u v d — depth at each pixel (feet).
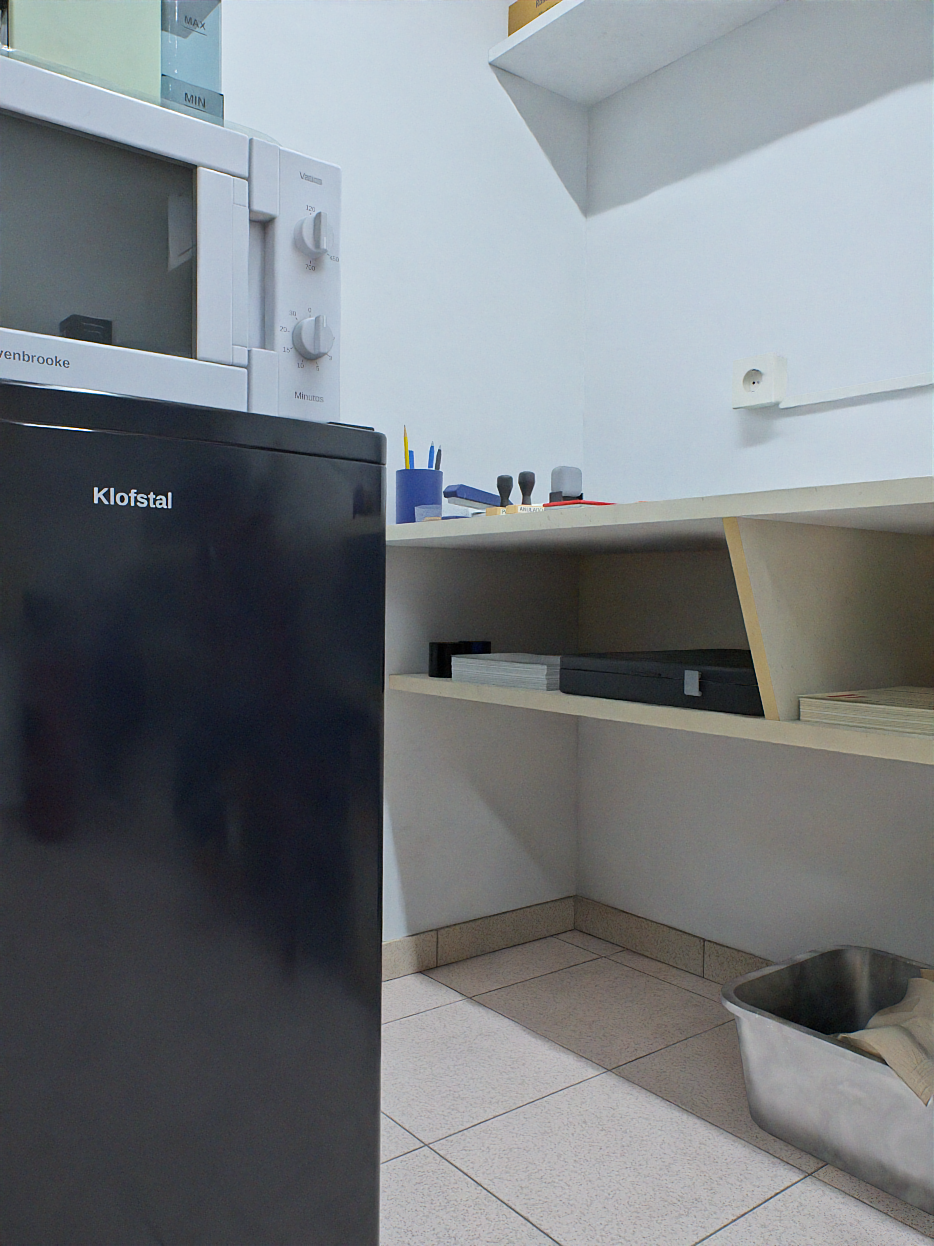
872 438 5.142
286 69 5.328
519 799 6.541
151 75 3.230
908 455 4.992
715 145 5.897
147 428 2.542
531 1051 5.004
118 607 2.512
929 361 4.903
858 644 4.123
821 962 4.868
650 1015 5.456
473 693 5.237
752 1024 4.225
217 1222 2.740
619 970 6.114
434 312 5.985
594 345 6.694
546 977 5.987
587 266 6.738
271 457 2.772
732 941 5.866
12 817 2.377
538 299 6.499
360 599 2.996
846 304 5.248
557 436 6.645
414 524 5.131
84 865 2.482
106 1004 2.527
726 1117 4.386
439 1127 4.275
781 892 5.600
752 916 5.754
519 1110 4.425
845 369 5.257
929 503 3.039
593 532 4.513
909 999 4.574
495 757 6.401
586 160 6.726
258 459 2.746
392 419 5.823
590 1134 4.233
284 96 5.326
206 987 2.696
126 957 2.554
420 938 6.031
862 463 5.187
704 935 6.027
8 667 2.361
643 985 5.880
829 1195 3.817
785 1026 4.036
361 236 5.652
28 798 2.397
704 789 6.014
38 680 2.401
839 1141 3.958
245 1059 2.781
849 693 3.942
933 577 4.494
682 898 6.157
